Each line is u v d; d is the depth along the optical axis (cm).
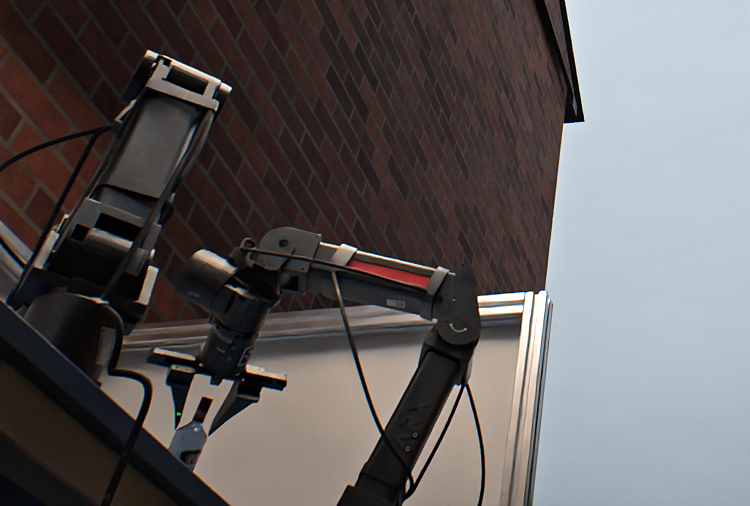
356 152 347.1
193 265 125.0
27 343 60.2
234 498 164.0
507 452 157.4
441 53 446.0
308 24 321.6
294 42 310.9
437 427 166.9
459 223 445.7
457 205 445.6
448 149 441.6
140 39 235.7
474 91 488.0
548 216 608.1
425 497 158.5
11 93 194.5
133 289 74.0
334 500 160.7
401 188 383.7
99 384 67.5
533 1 628.7
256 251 126.4
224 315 124.3
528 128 583.1
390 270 132.4
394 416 118.8
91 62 218.1
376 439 167.3
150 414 178.4
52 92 205.4
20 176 194.5
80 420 65.1
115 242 75.0
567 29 692.4
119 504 67.7
